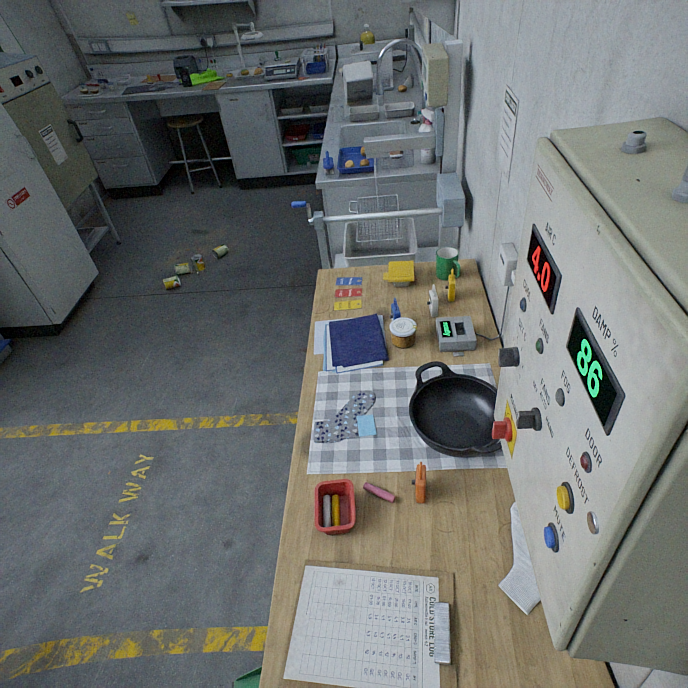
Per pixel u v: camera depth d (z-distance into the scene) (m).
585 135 0.594
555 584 0.646
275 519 2.101
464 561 1.028
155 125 4.728
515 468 0.824
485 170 1.653
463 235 2.180
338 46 4.433
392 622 0.951
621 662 0.666
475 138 1.800
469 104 1.886
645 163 0.521
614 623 0.591
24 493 2.333
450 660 0.888
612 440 0.450
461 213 1.909
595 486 0.495
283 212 4.287
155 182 4.674
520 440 0.780
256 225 4.150
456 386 1.332
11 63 3.077
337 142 2.895
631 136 0.538
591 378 0.479
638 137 0.534
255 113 4.220
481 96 1.660
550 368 0.612
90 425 2.611
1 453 2.531
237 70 4.499
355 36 4.408
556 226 0.565
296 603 0.994
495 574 1.003
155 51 4.536
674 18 0.614
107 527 2.153
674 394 0.349
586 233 0.482
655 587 0.523
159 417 2.607
